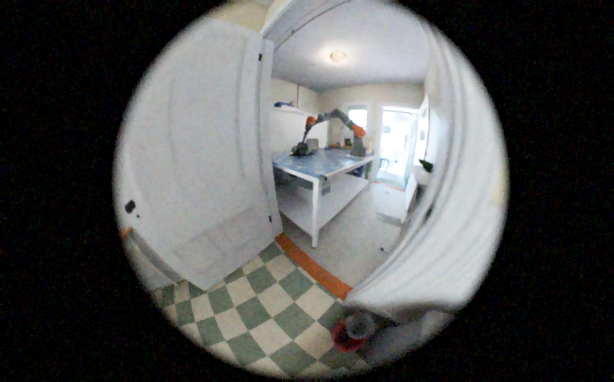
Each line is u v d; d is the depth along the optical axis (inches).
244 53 12.61
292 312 16.62
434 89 21.61
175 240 10.41
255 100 23.63
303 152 54.72
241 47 10.99
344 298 20.36
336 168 33.79
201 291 12.93
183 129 10.56
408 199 59.58
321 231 49.36
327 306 18.55
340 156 56.17
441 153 4.95
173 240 9.92
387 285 8.89
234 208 25.44
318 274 29.31
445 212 4.08
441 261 3.79
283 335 9.41
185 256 12.07
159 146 6.92
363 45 26.72
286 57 43.98
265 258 34.06
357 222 53.92
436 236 4.63
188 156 13.12
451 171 3.79
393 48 20.14
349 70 57.56
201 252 16.58
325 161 43.09
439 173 5.35
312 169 32.31
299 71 64.38
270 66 21.41
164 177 9.03
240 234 28.33
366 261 32.22
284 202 56.66
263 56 17.54
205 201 18.08
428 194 6.75
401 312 6.67
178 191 12.24
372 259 32.48
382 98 71.22
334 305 18.66
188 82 6.92
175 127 8.87
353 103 93.09
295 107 74.41
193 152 13.96
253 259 32.61
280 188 72.04
